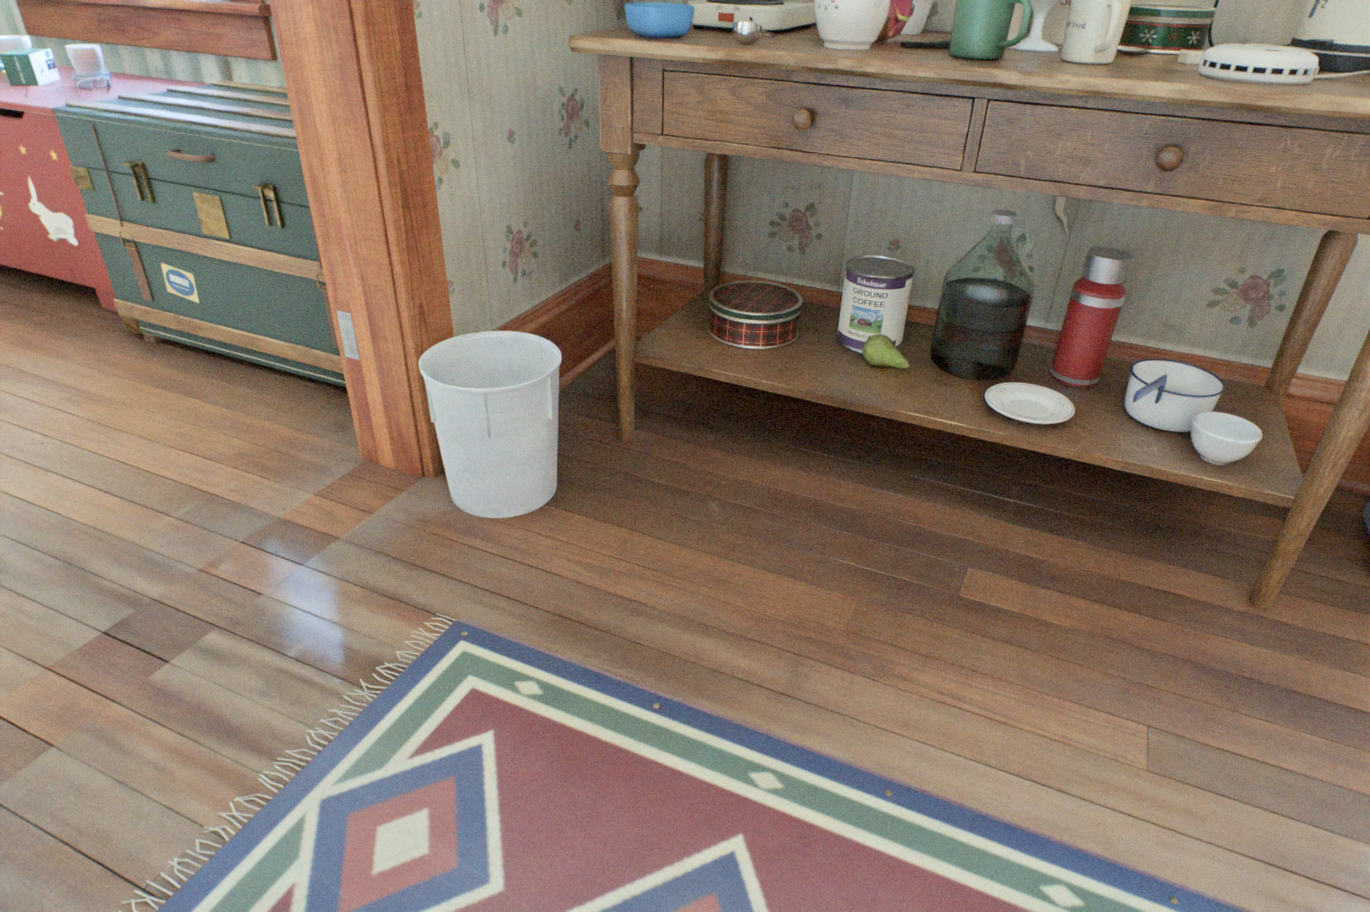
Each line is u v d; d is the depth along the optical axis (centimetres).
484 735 111.5
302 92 133.1
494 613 132.3
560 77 174.2
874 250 190.2
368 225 140.2
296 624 129.0
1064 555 149.0
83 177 194.8
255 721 113.1
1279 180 110.5
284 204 172.9
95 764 106.7
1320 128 106.3
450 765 107.3
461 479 150.5
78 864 95.3
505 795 103.8
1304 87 107.3
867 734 114.0
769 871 96.3
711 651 126.5
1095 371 158.5
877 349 162.9
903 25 141.9
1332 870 98.9
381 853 96.9
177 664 121.4
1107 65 122.1
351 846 97.5
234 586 136.0
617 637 128.5
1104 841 101.3
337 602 133.5
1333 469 123.9
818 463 173.0
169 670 120.4
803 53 124.6
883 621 133.2
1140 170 116.5
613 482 164.9
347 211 140.7
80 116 186.1
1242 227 159.2
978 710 118.2
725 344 173.0
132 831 99.0
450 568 141.3
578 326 201.5
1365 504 165.5
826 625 132.0
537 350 157.2
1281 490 131.4
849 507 160.0
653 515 155.9
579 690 118.6
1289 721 118.0
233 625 128.5
